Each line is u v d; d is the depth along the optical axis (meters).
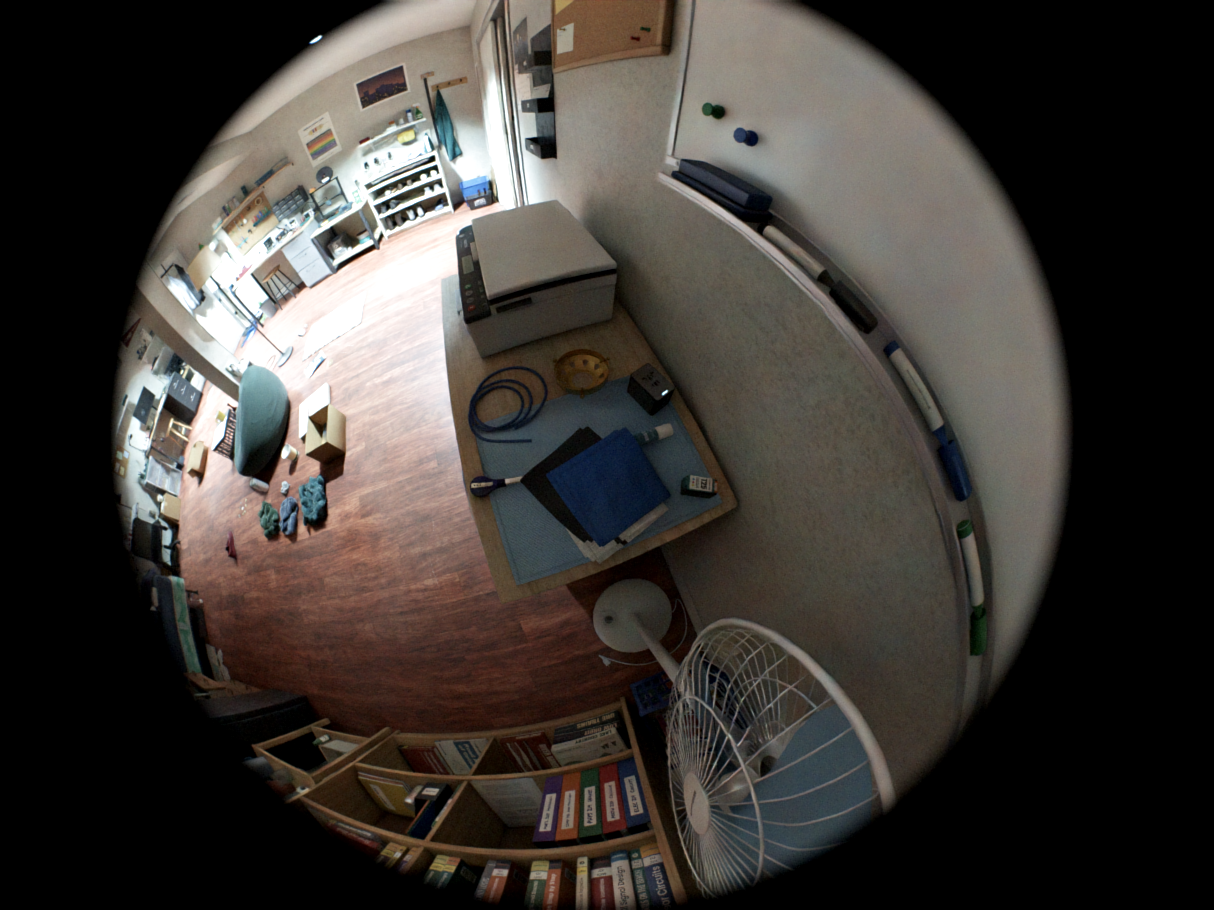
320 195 1.494
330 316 1.768
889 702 0.122
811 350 0.246
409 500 1.175
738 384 0.396
